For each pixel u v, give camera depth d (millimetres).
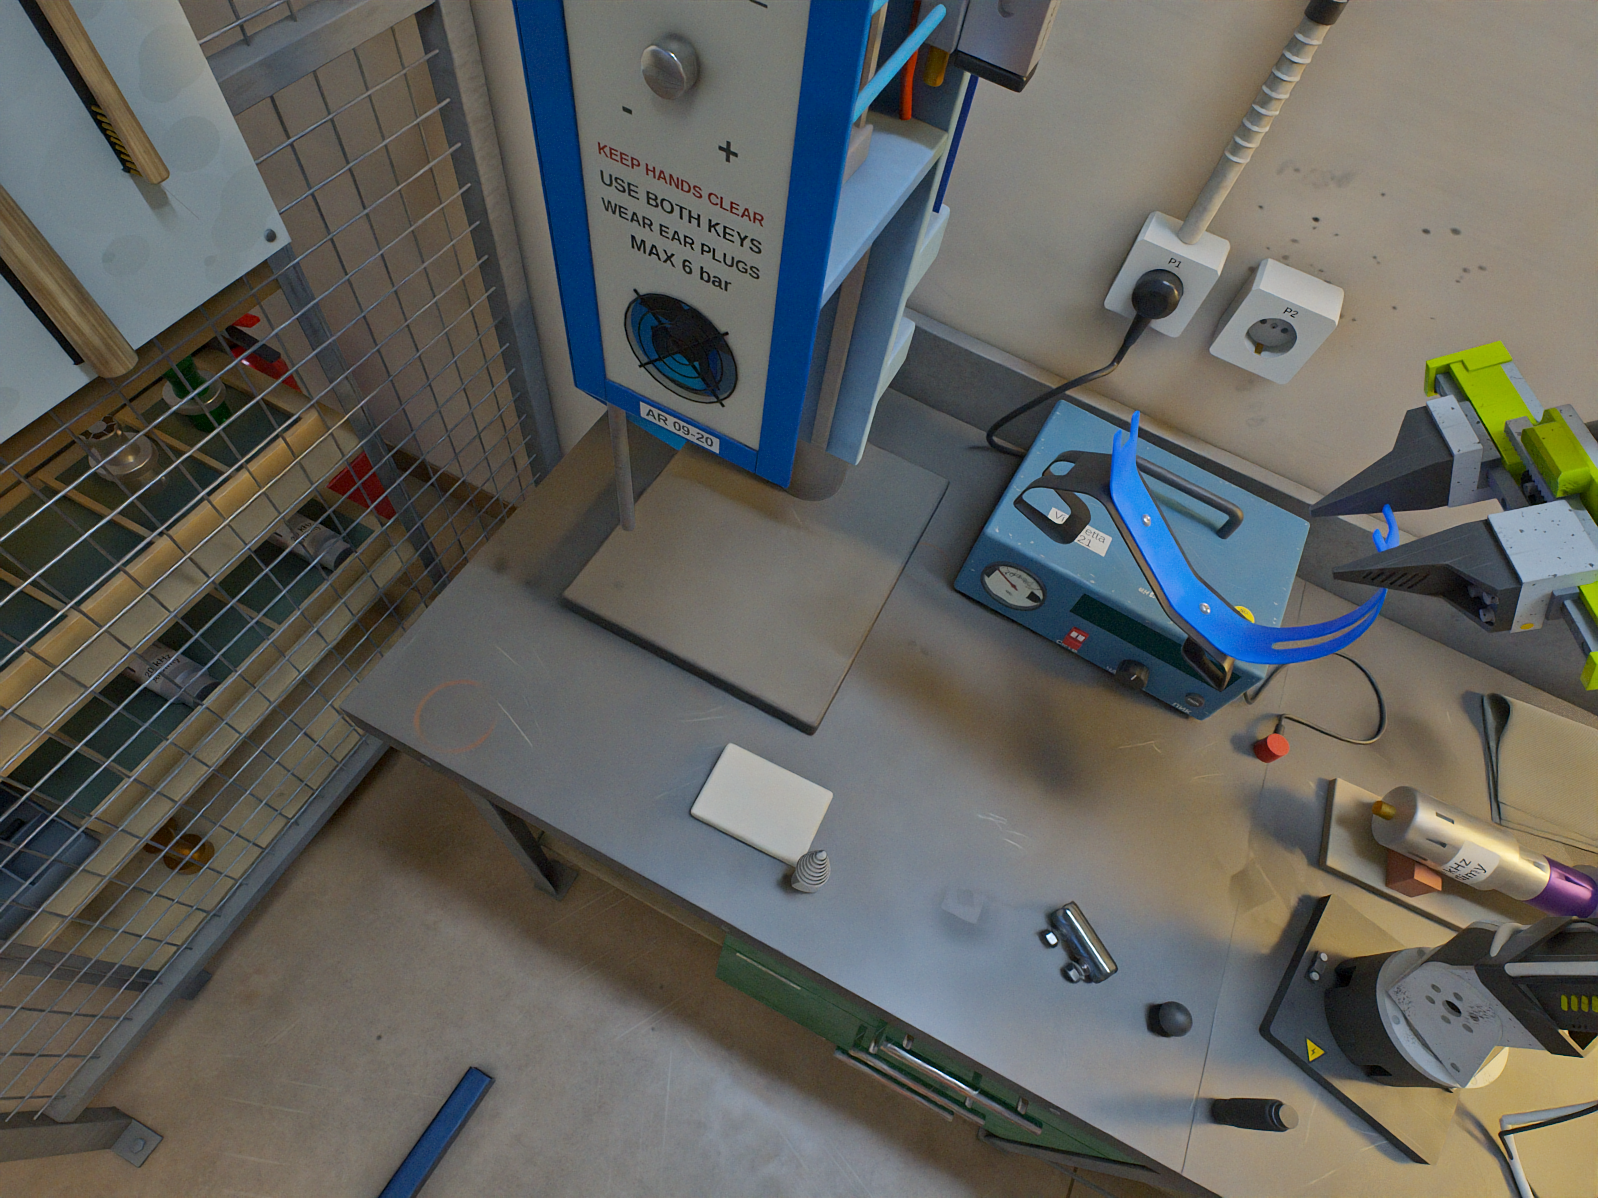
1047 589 767
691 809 686
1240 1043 669
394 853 1444
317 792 1286
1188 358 803
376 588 1253
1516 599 354
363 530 1271
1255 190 666
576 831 678
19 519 950
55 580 921
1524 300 642
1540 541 351
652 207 357
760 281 362
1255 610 748
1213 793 774
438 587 1393
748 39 283
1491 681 884
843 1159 1316
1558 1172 655
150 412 1044
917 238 501
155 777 1069
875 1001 646
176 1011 1289
